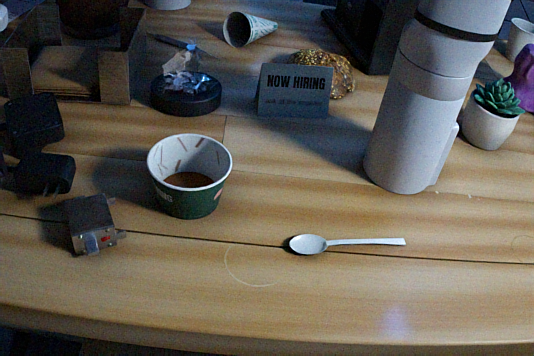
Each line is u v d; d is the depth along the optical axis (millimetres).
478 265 544
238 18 851
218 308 465
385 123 579
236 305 470
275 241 536
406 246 553
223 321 455
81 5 754
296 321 465
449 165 675
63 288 455
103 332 455
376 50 797
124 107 679
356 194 607
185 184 574
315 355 472
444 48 483
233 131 668
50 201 534
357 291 500
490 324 483
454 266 539
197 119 678
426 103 529
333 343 456
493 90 676
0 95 668
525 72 787
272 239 538
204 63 790
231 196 578
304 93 697
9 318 451
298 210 575
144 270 486
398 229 572
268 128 683
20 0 910
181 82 674
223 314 461
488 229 590
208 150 570
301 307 478
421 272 527
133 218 534
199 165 584
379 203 601
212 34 869
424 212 599
